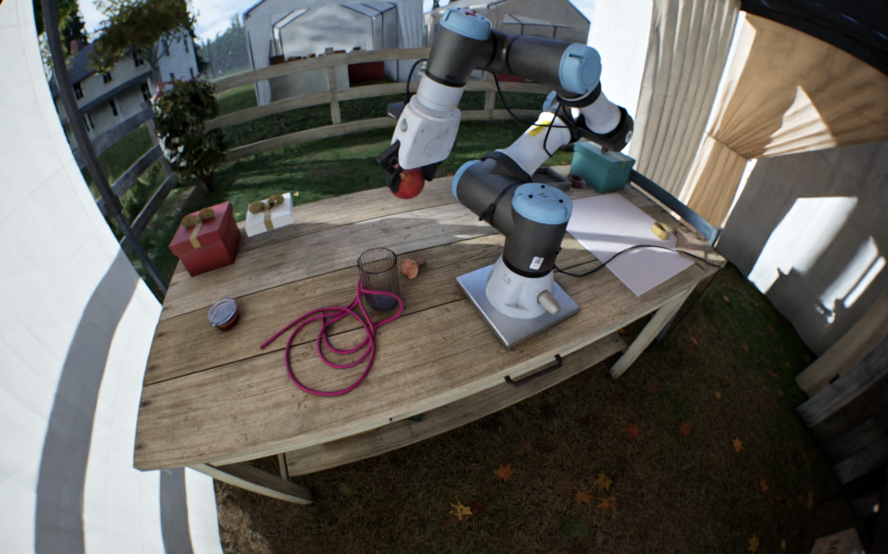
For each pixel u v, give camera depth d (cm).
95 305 46.8
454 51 29.7
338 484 90.7
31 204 22.4
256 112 259.7
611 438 107.4
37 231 25.3
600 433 108.8
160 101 143.6
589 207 84.4
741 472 87.7
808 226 124.0
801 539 52.3
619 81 246.2
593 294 58.7
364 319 51.5
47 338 27.0
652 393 121.3
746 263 183.9
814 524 54.4
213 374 40.5
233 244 61.0
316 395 40.8
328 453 82.2
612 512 85.3
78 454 26.7
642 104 106.9
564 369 108.8
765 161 143.8
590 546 77.2
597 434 108.8
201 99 181.1
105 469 33.3
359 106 462.6
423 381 44.0
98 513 24.6
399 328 50.6
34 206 23.5
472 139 337.1
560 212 38.6
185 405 35.6
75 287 39.3
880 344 52.0
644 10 178.3
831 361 88.2
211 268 57.4
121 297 58.7
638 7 181.5
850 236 91.7
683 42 85.3
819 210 112.1
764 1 61.1
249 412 37.3
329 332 49.1
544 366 109.6
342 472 94.2
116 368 50.7
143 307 69.7
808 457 81.6
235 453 33.2
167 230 195.4
